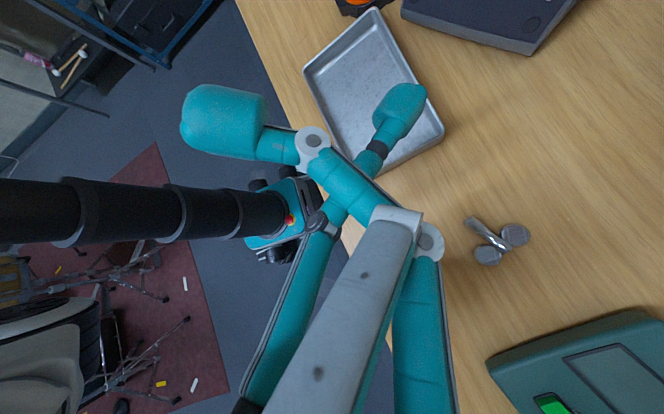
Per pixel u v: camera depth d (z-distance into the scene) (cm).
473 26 22.1
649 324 18.0
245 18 36.1
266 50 34.5
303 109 31.8
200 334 161.7
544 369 19.8
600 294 20.4
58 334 24.4
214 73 163.7
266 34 34.5
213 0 164.3
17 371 19.8
